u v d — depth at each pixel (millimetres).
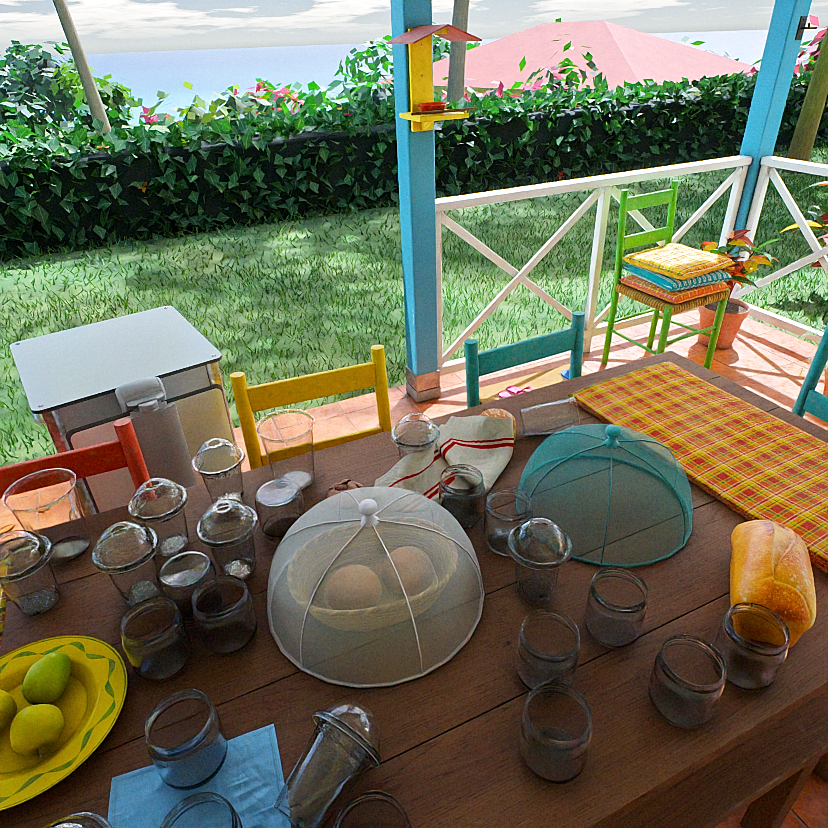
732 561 1021
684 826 987
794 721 1129
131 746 821
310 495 1260
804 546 958
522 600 1011
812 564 1058
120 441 1246
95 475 1385
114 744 824
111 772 792
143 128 5741
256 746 815
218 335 3765
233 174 5913
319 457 1373
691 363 1699
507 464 1329
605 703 852
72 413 1396
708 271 2815
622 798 746
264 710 859
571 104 7367
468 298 4182
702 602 996
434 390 3029
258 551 1126
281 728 836
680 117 7888
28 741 780
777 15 2974
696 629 952
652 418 1432
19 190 5249
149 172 5675
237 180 6034
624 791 753
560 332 1628
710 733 811
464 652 929
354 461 1356
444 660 912
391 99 6911
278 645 945
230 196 6033
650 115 7781
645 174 3009
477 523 1172
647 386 1556
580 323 1641
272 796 760
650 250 2985
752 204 3383
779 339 3504
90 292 4468
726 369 3220
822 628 946
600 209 3026
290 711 857
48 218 5491
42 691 846
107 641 966
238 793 764
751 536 972
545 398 1562
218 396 1483
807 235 3173
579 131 7443
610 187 2971
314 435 2805
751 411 1447
